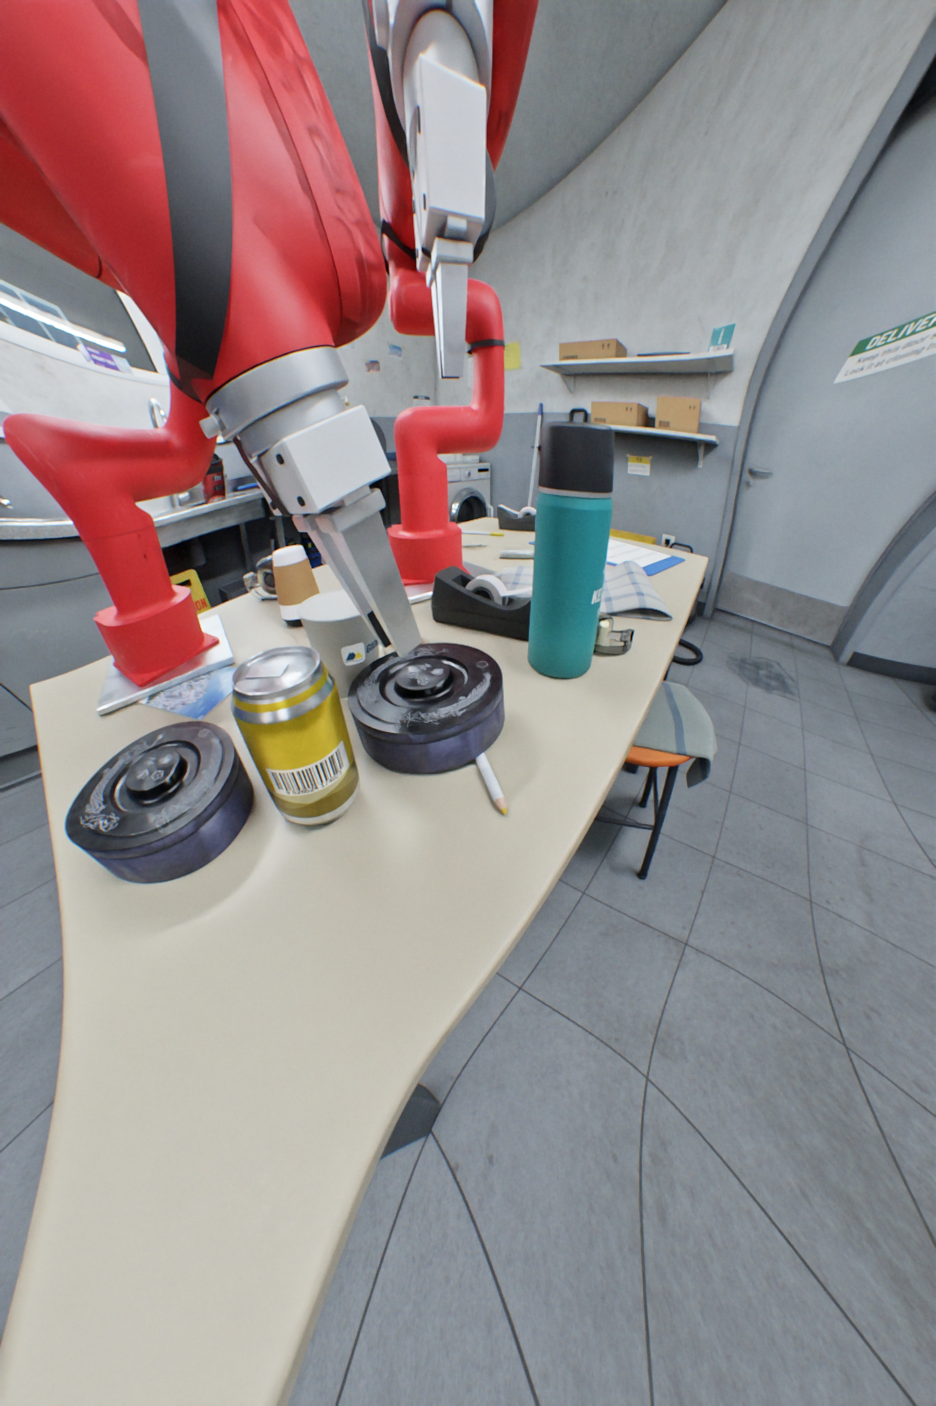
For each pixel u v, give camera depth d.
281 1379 0.100
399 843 0.245
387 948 0.184
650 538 2.275
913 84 1.234
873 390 1.515
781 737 1.354
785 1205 0.490
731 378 1.619
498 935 0.191
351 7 1.299
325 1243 0.107
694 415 1.654
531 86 1.423
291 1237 0.108
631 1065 0.572
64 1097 0.134
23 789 1.142
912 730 1.346
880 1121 0.549
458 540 0.629
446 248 0.255
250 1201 0.113
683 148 1.464
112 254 0.116
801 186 1.348
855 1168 0.518
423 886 0.218
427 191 0.234
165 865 0.197
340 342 0.171
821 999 0.643
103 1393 0.102
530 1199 0.474
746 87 1.370
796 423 1.684
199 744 0.259
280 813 0.246
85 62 0.099
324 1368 0.427
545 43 1.351
